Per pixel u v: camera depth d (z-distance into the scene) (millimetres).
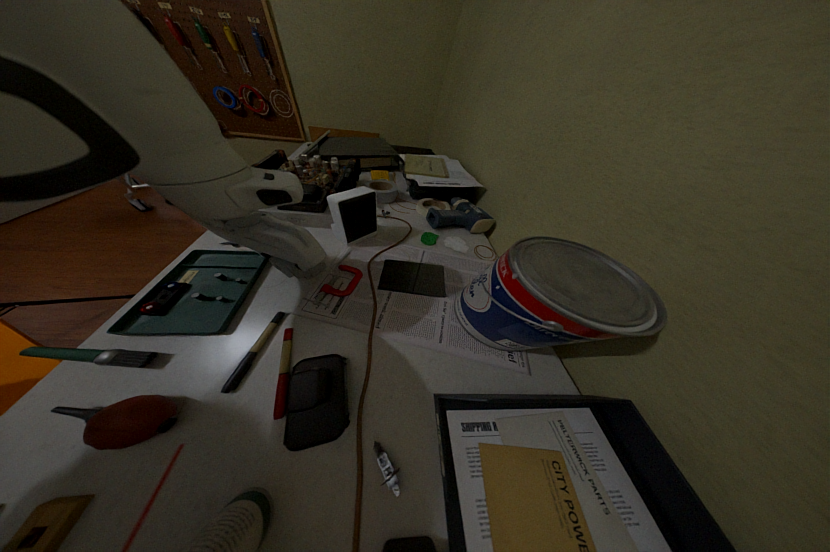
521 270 213
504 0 554
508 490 200
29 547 151
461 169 689
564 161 349
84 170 118
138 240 1260
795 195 154
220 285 345
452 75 951
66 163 111
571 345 321
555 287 201
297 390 179
